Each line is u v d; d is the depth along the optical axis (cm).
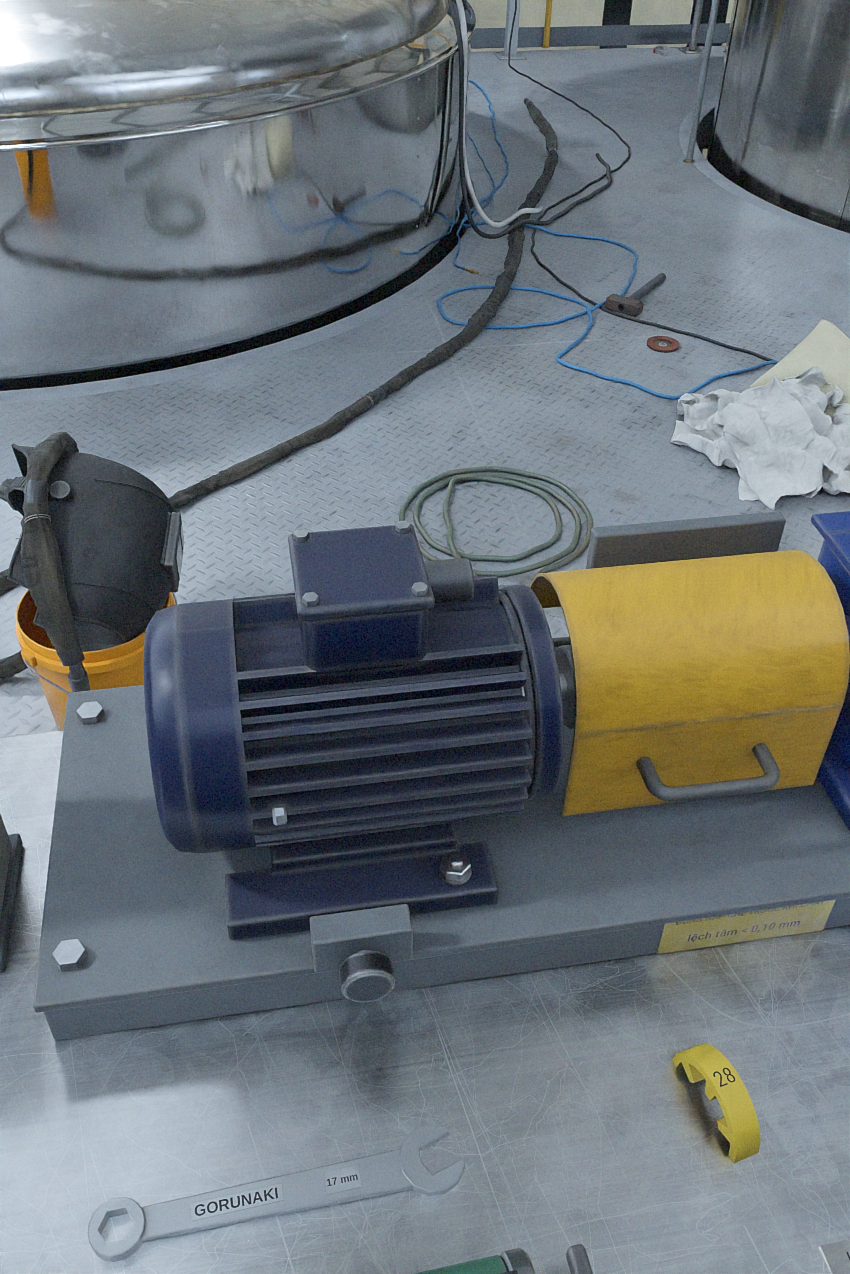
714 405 286.5
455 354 317.6
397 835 70.0
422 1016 69.6
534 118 497.9
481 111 510.1
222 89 284.1
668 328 331.7
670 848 73.0
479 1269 53.9
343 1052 67.7
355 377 305.6
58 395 294.6
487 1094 65.8
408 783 64.1
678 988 71.5
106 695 83.3
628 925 68.6
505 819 74.7
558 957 71.5
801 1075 67.0
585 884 70.6
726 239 390.8
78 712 80.9
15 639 218.0
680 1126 64.5
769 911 72.2
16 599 227.7
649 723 68.3
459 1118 64.6
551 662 64.2
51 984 64.5
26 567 167.8
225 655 61.8
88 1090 65.5
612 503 259.1
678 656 67.2
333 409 291.5
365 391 299.5
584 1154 63.1
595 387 303.5
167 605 186.7
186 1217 59.6
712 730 69.7
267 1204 60.2
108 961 65.7
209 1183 61.5
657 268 369.3
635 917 68.8
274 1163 62.4
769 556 72.6
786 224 403.4
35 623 186.8
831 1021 69.8
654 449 278.5
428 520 252.4
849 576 72.6
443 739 62.5
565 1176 62.2
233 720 60.5
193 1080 66.1
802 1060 67.8
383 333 327.4
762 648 68.0
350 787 63.7
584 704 66.7
